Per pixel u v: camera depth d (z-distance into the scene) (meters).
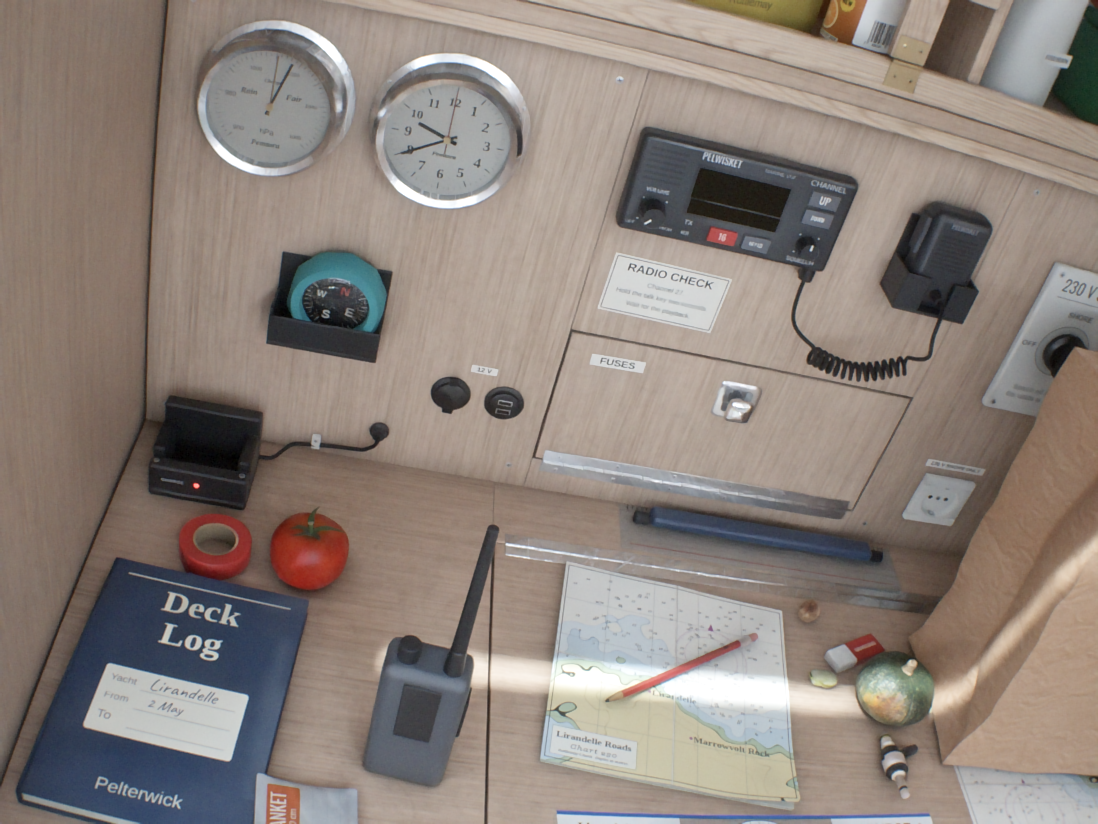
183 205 0.872
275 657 0.804
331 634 0.859
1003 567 0.879
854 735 0.900
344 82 0.808
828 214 0.867
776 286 0.933
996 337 0.969
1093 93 0.909
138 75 0.745
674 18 0.759
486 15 0.757
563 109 0.833
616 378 0.988
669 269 0.921
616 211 0.887
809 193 0.858
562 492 1.071
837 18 0.820
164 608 0.812
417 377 0.984
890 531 1.116
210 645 0.796
